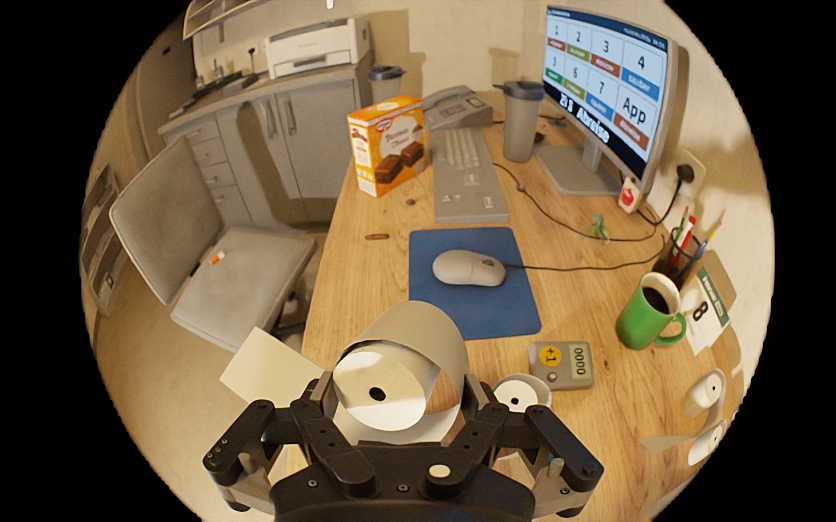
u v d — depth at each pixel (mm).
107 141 1124
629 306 380
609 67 470
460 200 625
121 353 1058
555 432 104
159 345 1164
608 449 292
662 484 217
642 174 460
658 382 344
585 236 561
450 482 72
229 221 1528
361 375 151
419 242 562
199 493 643
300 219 1555
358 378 151
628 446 287
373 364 148
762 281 240
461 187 657
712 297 344
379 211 635
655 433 288
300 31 952
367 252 554
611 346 401
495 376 388
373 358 147
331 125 1210
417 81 1551
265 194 1428
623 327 392
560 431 105
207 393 1029
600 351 398
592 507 235
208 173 1296
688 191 477
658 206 615
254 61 1337
